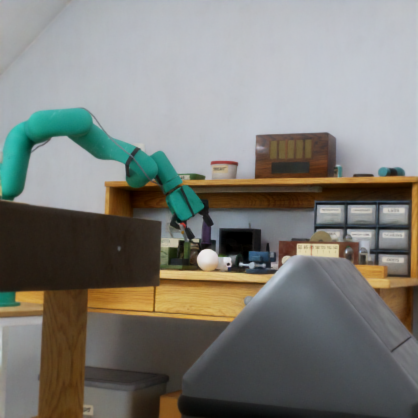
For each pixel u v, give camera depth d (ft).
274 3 9.552
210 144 9.784
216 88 9.807
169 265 7.681
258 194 9.329
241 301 7.361
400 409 3.387
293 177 8.662
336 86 9.129
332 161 8.732
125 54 10.435
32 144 7.668
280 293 3.628
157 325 9.915
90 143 7.731
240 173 9.576
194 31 10.006
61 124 7.409
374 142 8.884
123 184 9.469
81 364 4.010
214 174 9.141
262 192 9.008
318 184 8.507
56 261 3.266
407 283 7.433
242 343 3.679
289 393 3.576
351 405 3.467
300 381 3.561
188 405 3.733
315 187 8.635
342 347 3.501
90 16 10.731
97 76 10.604
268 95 9.494
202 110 9.870
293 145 8.689
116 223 3.714
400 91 8.800
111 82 10.498
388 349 3.546
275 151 8.768
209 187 9.201
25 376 10.744
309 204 9.043
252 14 9.669
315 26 9.299
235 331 3.699
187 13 10.071
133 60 10.373
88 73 10.673
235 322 3.721
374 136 8.889
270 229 9.350
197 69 9.945
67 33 10.879
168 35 10.169
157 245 4.098
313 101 9.238
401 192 8.595
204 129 9.837
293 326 3.593
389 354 3.487
